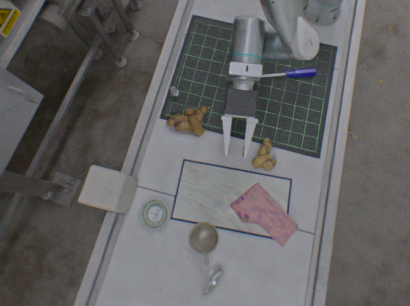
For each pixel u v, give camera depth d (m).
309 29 1.136
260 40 1.169
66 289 1.906
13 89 0.901
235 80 1.174
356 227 1.993
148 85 2.277
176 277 1.277
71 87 1.985
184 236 1.320
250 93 1.164
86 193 1.171
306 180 1.382
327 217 1.310
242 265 1.287
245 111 1.160
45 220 2.018
